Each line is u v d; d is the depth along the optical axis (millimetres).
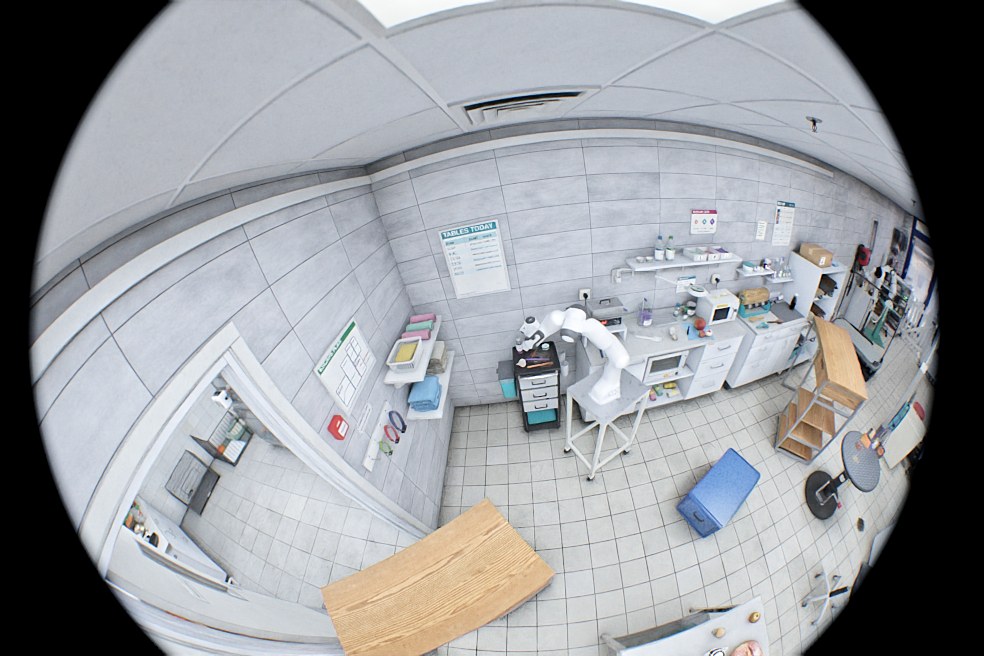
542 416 2504
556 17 229
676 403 2254
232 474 2382
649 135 1303
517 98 780
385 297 1771
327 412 1040
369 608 686
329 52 213
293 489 2227
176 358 405
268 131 376
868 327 1377
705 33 165
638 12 172
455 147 1507
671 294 2030
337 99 400
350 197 1400
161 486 1461
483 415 2782
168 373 372
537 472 2110
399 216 1793
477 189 1674
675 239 1747
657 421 2172
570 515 1714
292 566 1452
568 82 611
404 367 1627
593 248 1868
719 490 1202
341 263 1299
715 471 1328
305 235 1018
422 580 815
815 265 1237
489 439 2513
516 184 1642
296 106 338
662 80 487
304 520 1904
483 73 487
